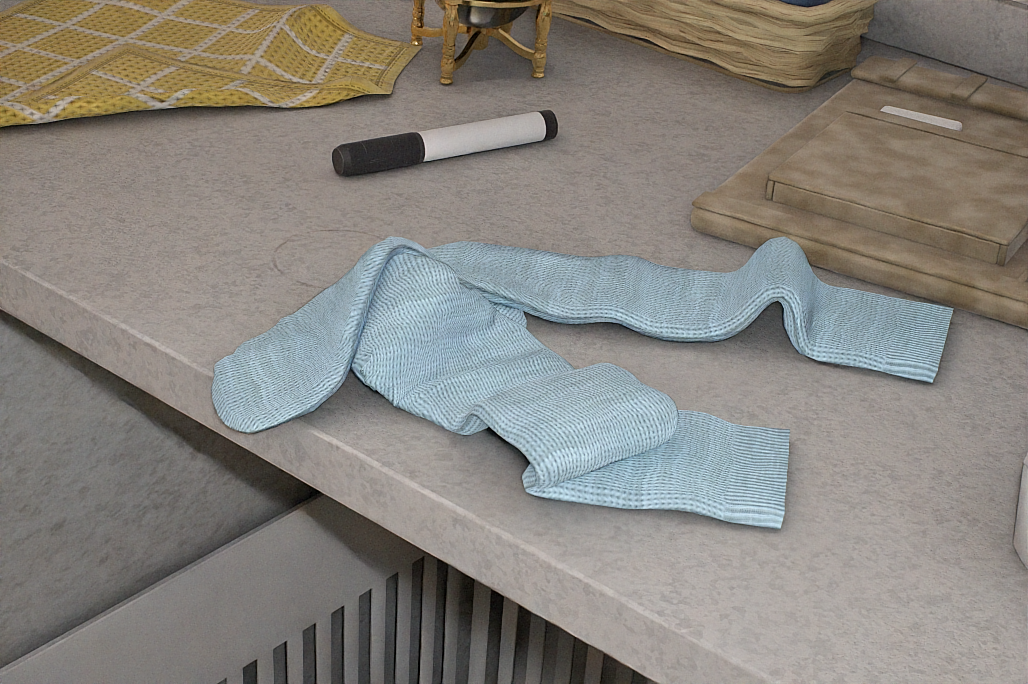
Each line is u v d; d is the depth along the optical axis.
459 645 1.669
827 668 0.672
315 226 0.960
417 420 0.803
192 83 1.111
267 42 1.155
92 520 1.245
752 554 0.731
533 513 0.747
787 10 1.121
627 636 0.706
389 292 0.818
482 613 1.613
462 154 1.044
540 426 0.739
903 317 0.891
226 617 1.369
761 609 0.700
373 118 1.088
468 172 1.029
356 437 0.788
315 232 0.954
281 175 1.012
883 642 0.687
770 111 1.132
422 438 0.790
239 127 1.065
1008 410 0.838
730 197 0.982
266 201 0.983
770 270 0.872
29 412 1.165
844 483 0.778
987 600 0.713
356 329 0.805
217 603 1.355
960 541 0.746
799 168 0.984
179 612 1.326
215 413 0.834
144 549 1.296
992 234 0.927
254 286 0.900
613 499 0.750
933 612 0.705
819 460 0.793
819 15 1.123
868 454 0.799
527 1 1.107
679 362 0.859
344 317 0.814
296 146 1.047
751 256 0.959
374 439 0.788
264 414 0.789
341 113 1.092
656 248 0.960
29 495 1.192
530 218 0.983
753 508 0.744
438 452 0.782
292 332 0.840
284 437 0.806
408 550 1.519
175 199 0.979
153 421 1.255
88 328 0.879
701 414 0.796
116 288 0.890
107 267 0.908
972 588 0.719
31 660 1.228
